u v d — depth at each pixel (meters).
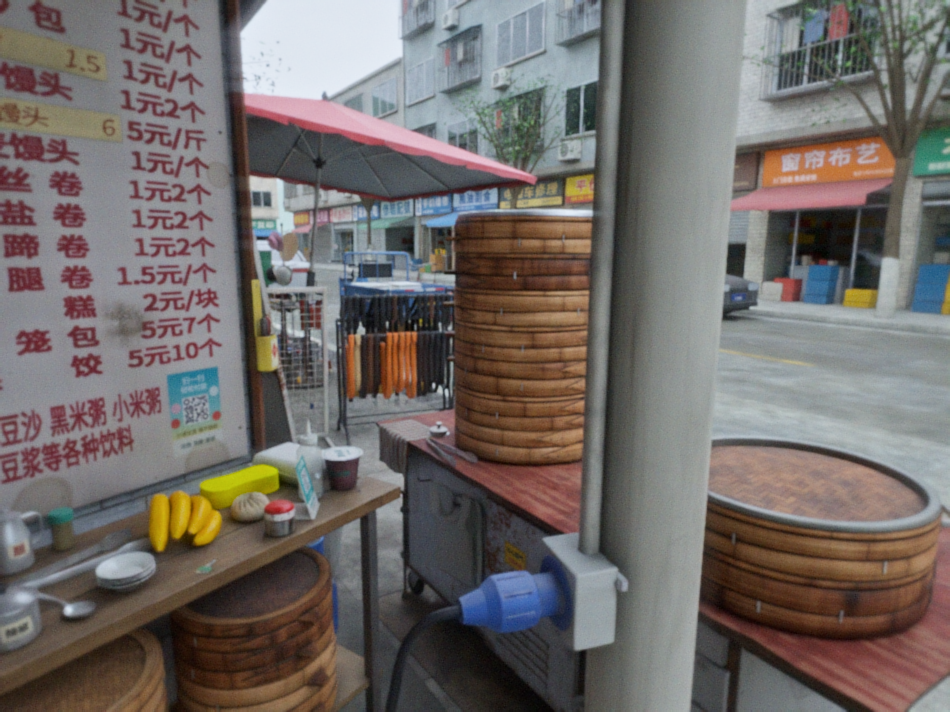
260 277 2.849
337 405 5.318
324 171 7.090
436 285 8.310
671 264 0.554
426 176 6.640
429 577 2.245
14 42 1.146
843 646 1.069
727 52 0.527
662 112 0.534
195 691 1.295
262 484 1.472
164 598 1.045
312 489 1.406
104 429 1.357
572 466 1.937
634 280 0.571
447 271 2.010
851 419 4.988
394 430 2.290
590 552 0.631
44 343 1.242
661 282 0.559
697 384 0.578
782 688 1.274
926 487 1.210
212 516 1.277
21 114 1.167
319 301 6.039
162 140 1.392
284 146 6.514
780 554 1.082
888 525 1.045
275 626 1.280
